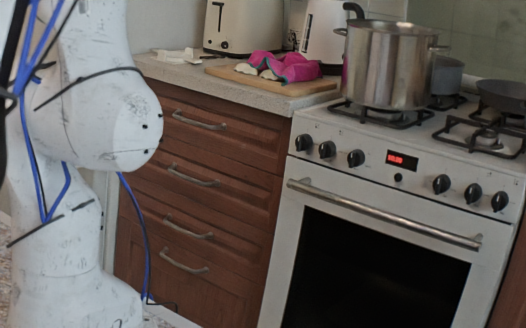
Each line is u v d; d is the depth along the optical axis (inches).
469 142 48.14
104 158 27.47
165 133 72.50
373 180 51.08
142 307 34.44
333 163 54.26
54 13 19.84
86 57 28.06
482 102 57.19
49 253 29.76
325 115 56.58
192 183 69.90
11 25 19.27
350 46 54.99
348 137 52.95
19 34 19.48
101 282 31.90
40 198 29.12
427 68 51.84
